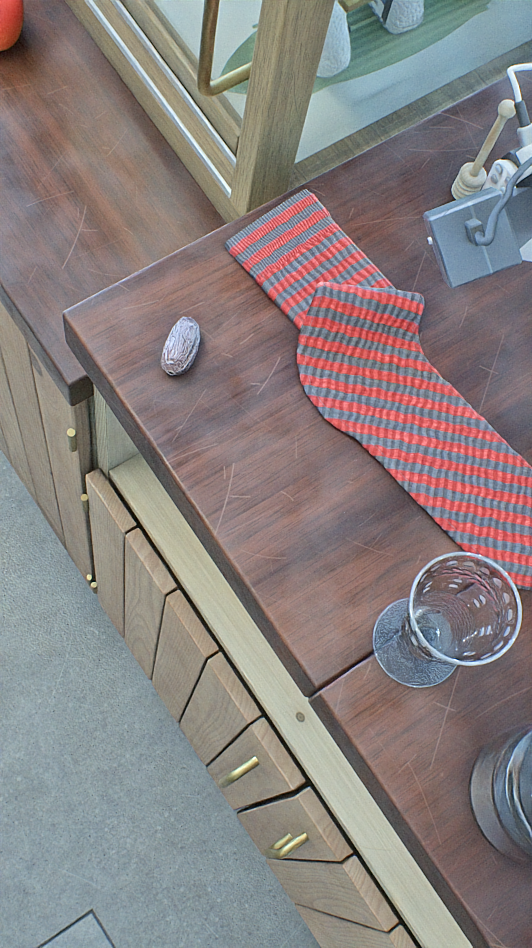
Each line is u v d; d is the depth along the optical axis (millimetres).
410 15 999
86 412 1015
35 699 1738
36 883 1656
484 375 818
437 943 1015
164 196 991
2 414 1476
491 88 898
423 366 808
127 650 1779
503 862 712
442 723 735
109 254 966
